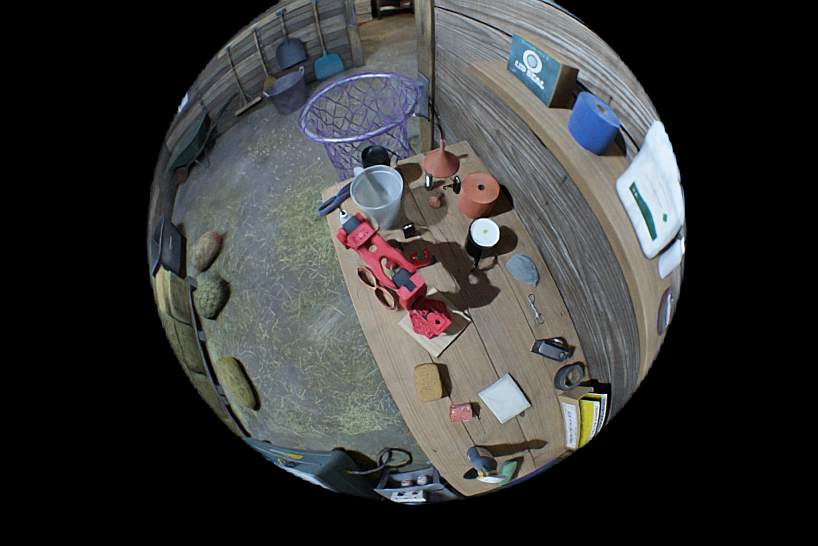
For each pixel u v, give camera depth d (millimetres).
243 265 1645
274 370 1315
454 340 633
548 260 693
